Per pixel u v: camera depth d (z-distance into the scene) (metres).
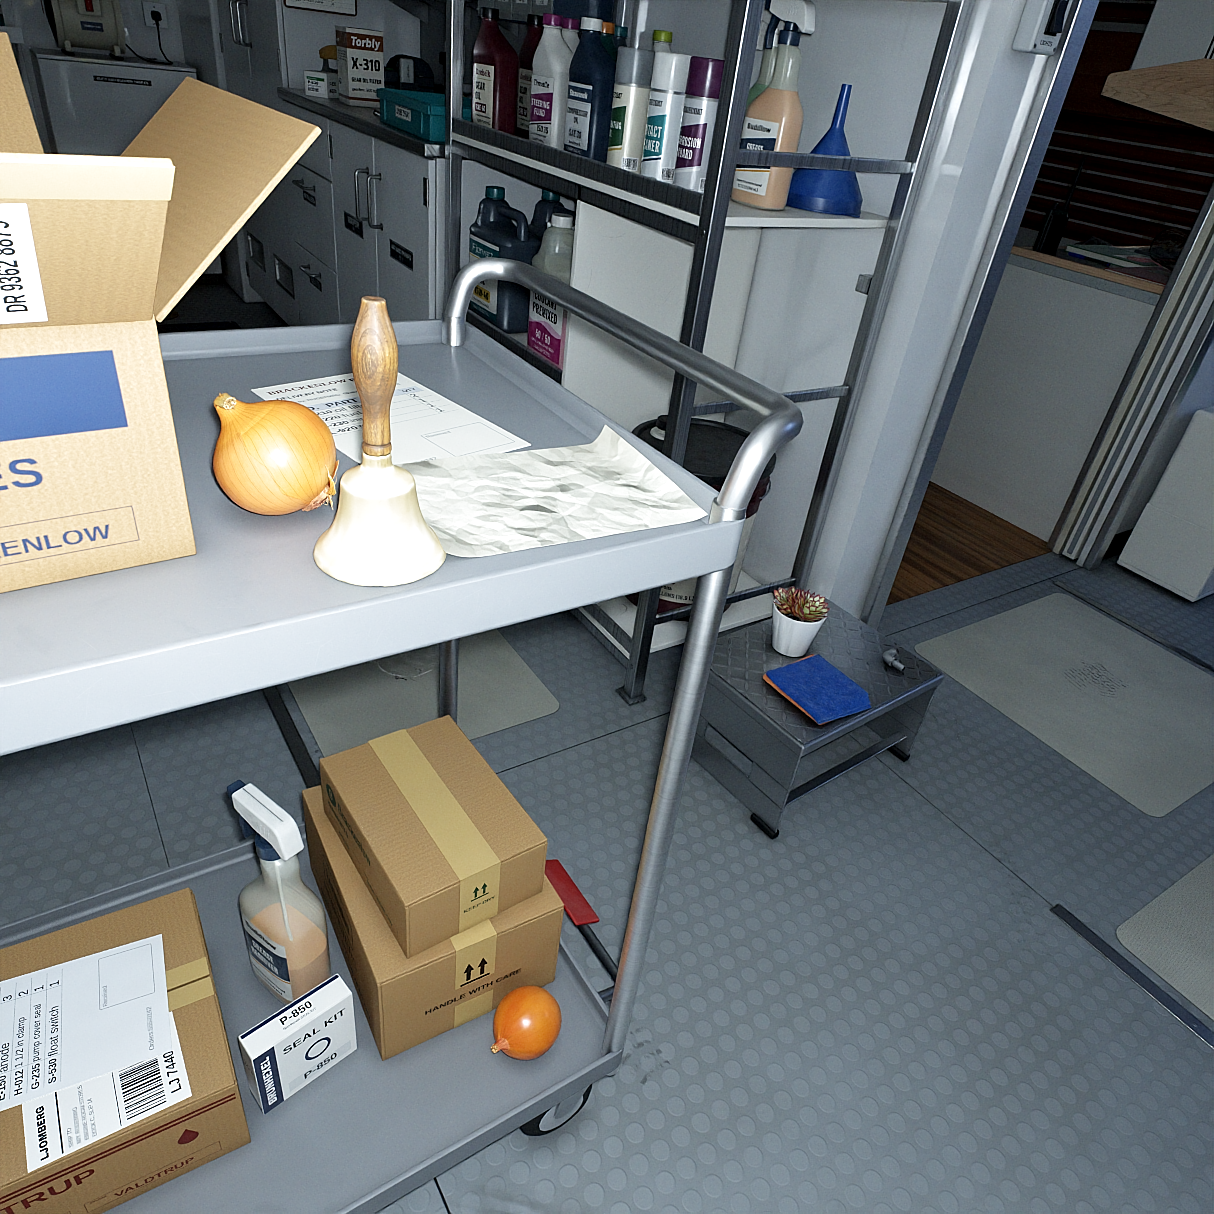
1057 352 2.498
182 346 0.792
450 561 0.548
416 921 0.874
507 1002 0.961
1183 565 2.399
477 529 0.586
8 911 1.219
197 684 0.429
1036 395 2.579
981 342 2.689
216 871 1.138
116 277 0.390
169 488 0.491
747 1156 1.059
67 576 0.482
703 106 1.291
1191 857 1.581
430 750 1.036
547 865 1.229
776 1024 1.210
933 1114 1.129
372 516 0.506
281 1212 0.826
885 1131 1.104
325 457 0.550
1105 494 2.436
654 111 1.377
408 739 1.047
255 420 0.529
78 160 0.310
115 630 0.452
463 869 0.895
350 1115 0.906
